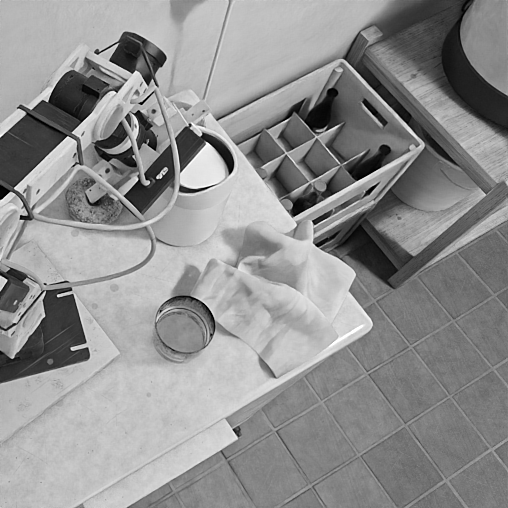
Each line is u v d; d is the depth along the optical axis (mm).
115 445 948
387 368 1837
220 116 1594
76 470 934
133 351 1007
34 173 629
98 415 966
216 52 1203
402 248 1862
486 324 1887
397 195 1925
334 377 1828
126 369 995
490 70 1407
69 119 680
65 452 945
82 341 988
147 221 681
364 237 2010
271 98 1591
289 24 1392
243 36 1337
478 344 1863
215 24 1248
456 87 1504
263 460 1738
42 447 948
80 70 768
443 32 1610
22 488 925
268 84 1582
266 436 1765
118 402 974
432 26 1618
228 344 1009
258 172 1543
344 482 1711
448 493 1696
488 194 1461
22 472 934
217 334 1016
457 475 1715
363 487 1705
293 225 1095
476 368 1834
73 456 942
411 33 1610
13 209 606
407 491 1699
